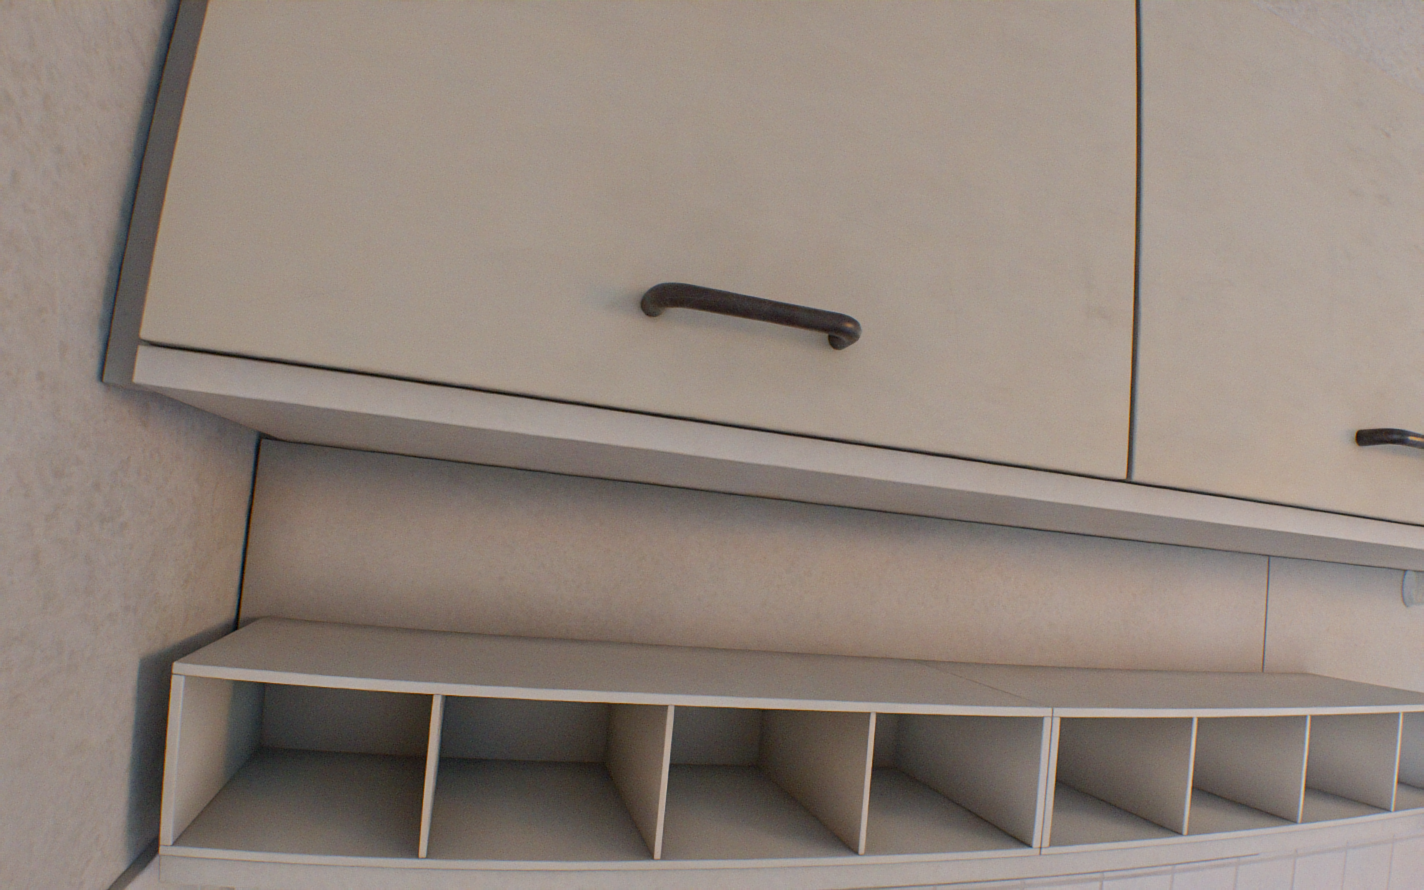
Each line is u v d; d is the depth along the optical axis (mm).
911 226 432
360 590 622
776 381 404
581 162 381
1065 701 594
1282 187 522
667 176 394
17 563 281
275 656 458
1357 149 552
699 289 365
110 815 382
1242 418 497
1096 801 678
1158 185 487
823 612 735
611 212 384
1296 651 911
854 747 538
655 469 516
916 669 692
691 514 704
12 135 242
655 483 678
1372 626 956
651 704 526
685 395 390
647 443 390
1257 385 503
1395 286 555
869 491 519
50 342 290
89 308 319
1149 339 477
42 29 247
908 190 433
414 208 358
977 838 565
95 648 357
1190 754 601
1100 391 464
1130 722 664
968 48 451
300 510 612
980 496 469
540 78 378
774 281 407
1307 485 512
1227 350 496
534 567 662
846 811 538
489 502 654
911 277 431
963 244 442
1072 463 455
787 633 724
